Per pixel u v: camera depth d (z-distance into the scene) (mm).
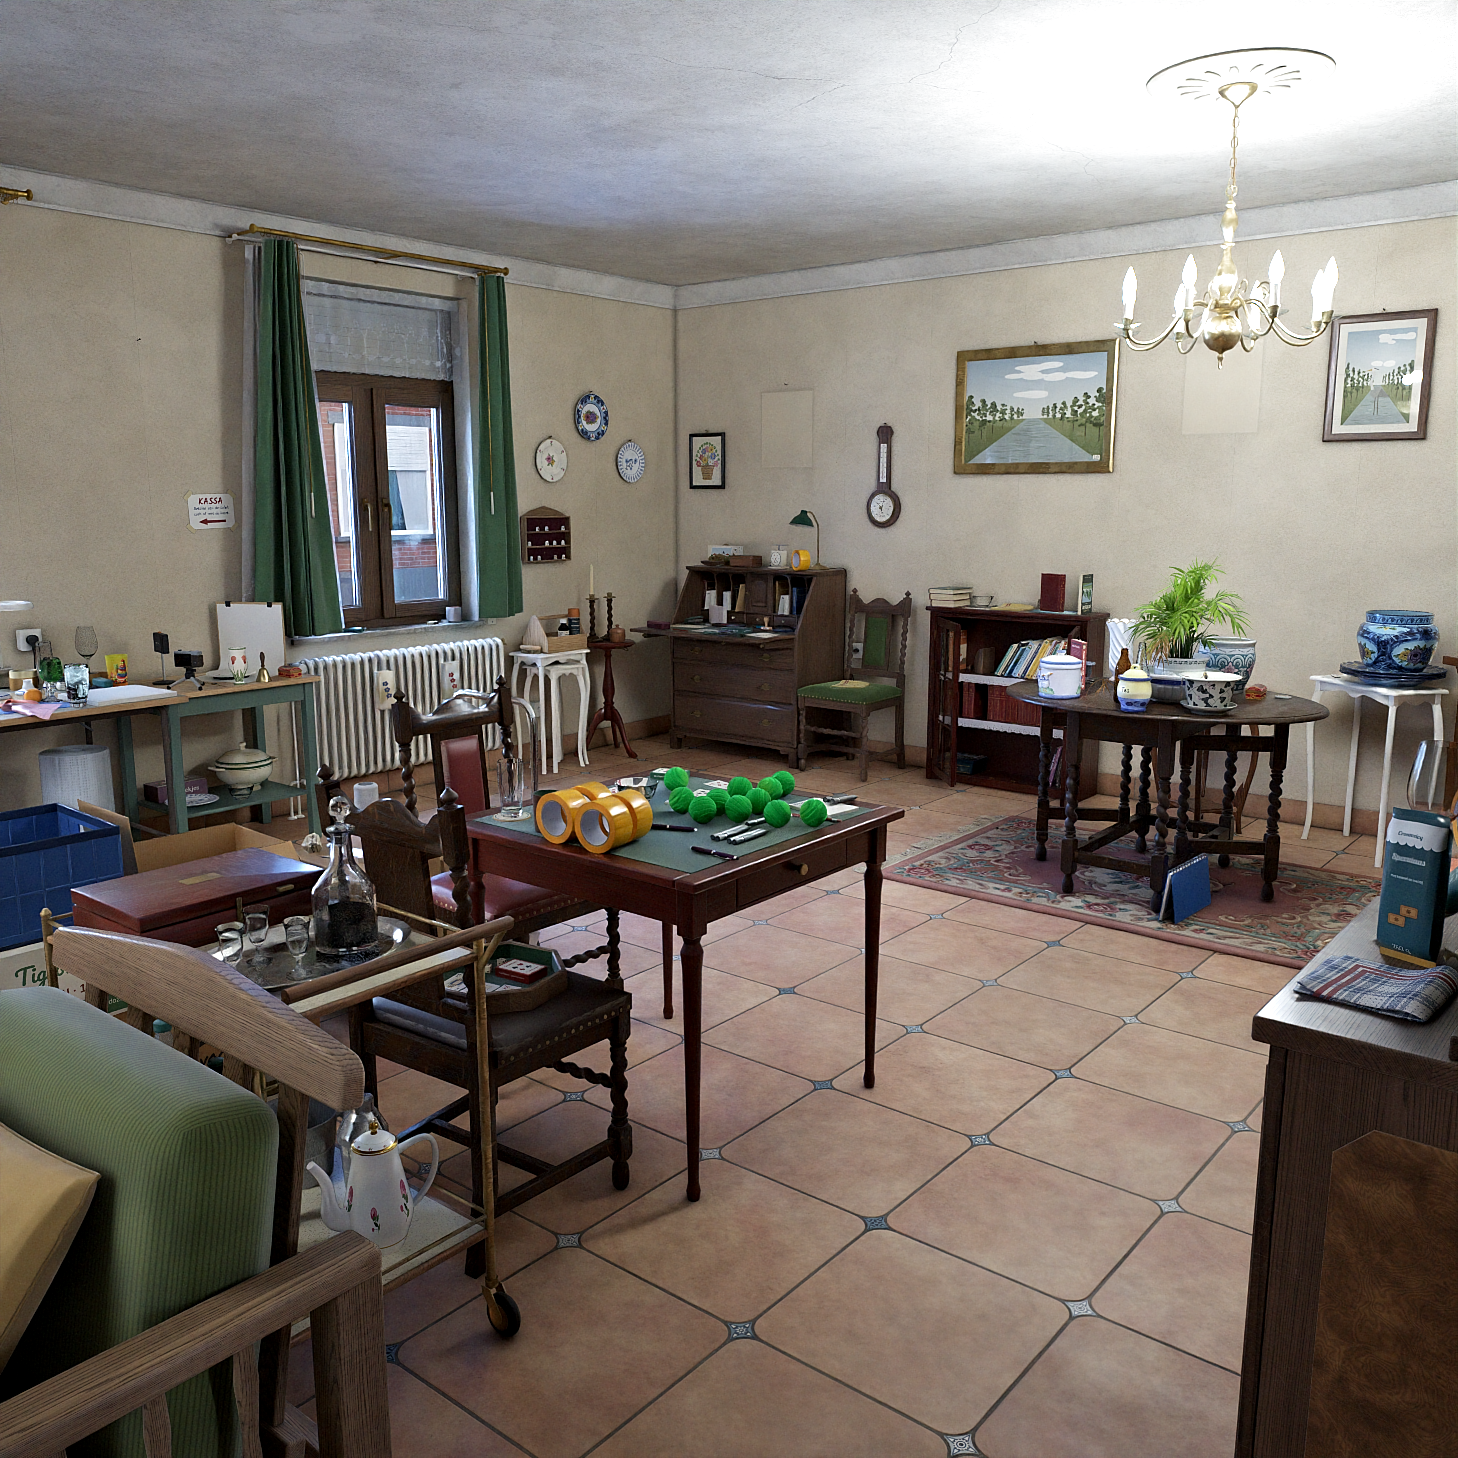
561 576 7275
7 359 4911
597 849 2766
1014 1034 3595
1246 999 3839
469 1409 2128
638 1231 2640
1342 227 5387
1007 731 6493
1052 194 5263
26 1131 1601
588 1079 2794
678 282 7452
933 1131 3050
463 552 6840
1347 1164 1443
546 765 7163
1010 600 6610
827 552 7289
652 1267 2517
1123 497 6156
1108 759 6394
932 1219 2681
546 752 7332
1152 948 4270
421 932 2303
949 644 6666
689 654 7426
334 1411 1545
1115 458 6154
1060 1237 2615
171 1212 1433
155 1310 1436
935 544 6841
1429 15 3286
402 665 6313
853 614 7131
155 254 5300
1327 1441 1503
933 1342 2293
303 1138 1568
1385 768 5109
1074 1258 2543
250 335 5663
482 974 2206
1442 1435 1419
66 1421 1263
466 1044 2497
